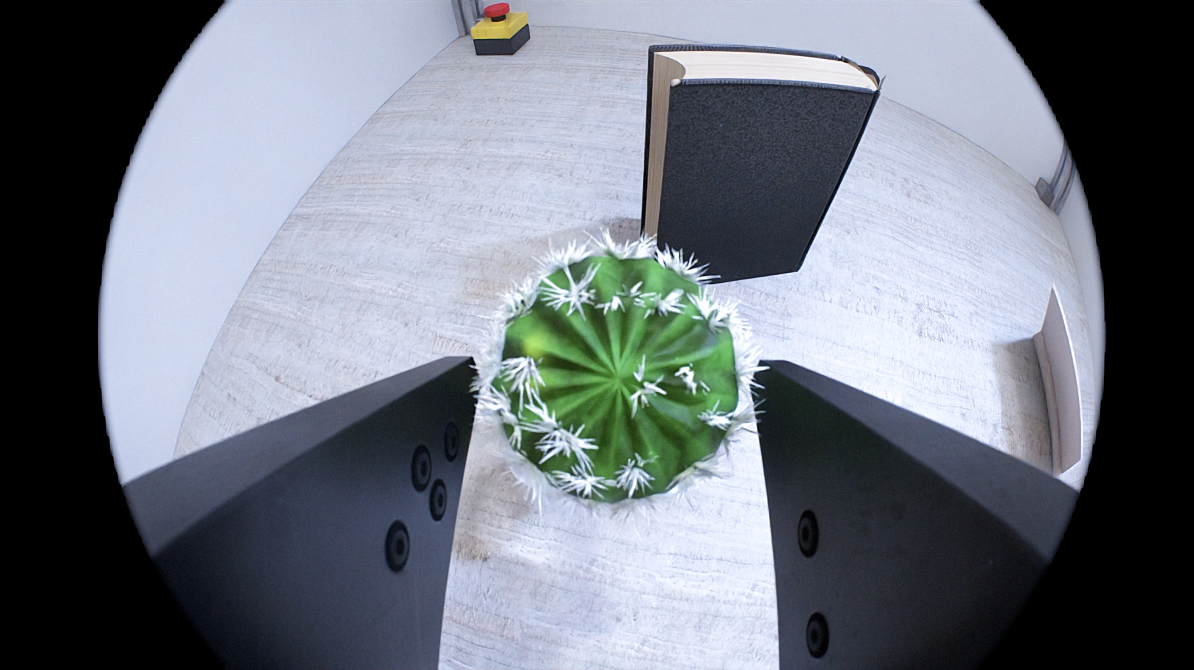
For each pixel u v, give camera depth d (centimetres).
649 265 8.4
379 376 34.1
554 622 25.3
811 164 25.5
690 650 24.0
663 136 26.6
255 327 37.0
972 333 33.9
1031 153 42.1
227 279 36.9
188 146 24.8
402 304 37.3
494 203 42.4
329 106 44.2
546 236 40.0
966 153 48.5
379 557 5.1
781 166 25.4
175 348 30.2
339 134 48.2
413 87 55.8
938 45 39.5
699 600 25.7
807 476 6.5
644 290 7.9
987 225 41.1
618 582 26.6
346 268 39.7
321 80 40.7
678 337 8.0
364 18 42.0
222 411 32.5
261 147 36.0
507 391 8.1
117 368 19.7
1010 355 32.4
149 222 22.5
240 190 35.2
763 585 25.9
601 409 7.7
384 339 35.7
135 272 21.8
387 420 5.8
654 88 23.8
